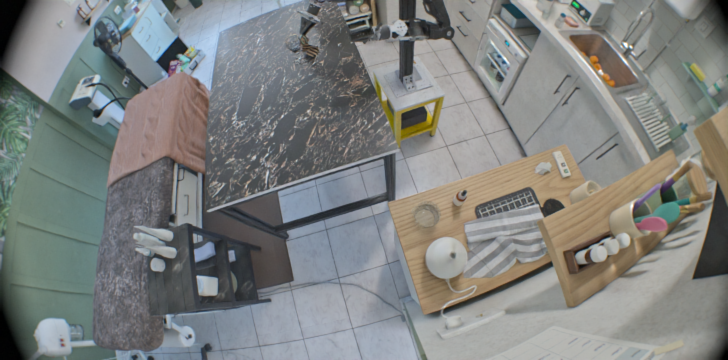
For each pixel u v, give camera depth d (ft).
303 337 4.654
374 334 4.589
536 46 3.835
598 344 0.598
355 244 5.291
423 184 5.641
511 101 5.294
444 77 6.730
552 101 3.992
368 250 5.222
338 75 3.600
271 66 3.846
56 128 4.106
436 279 2.337
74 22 4.254
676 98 2.439
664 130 2.488
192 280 2.888
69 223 4.266
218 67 4.047
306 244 5.373
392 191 4.636
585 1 3.087
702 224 0.775
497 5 4.485
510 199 2.538
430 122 5.644
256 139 3.315
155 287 2.859
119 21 6.614
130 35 6.073
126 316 2.785
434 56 7.071
